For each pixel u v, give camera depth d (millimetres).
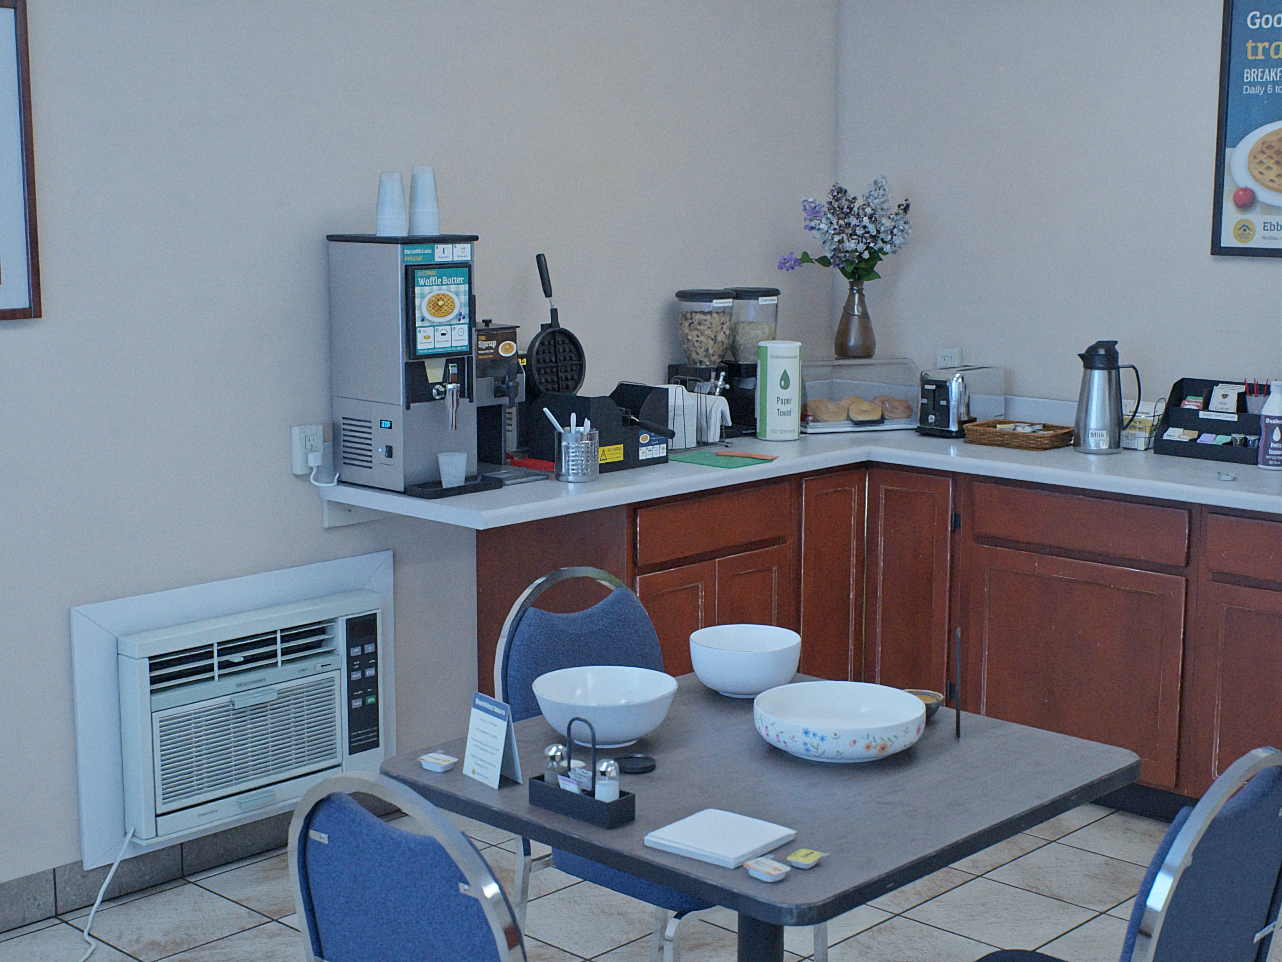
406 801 2361
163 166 4317
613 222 5391
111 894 4428
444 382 4620
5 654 4170
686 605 4925
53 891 4315
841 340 5789
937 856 2641
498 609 5116
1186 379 5308
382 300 4520
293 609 4617
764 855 2619
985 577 5184
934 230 5863
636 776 2958
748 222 5816
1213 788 2451
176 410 4415
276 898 4443
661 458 5038
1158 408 5361
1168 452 5211
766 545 5157
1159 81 5293
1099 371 5211
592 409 4828
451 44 4887
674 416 5206
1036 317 5651
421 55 4820
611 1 5285
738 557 5044
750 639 3521
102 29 4168
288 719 4646
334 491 4697
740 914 3073
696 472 4902
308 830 2562
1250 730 4707
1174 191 5301
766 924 3053
